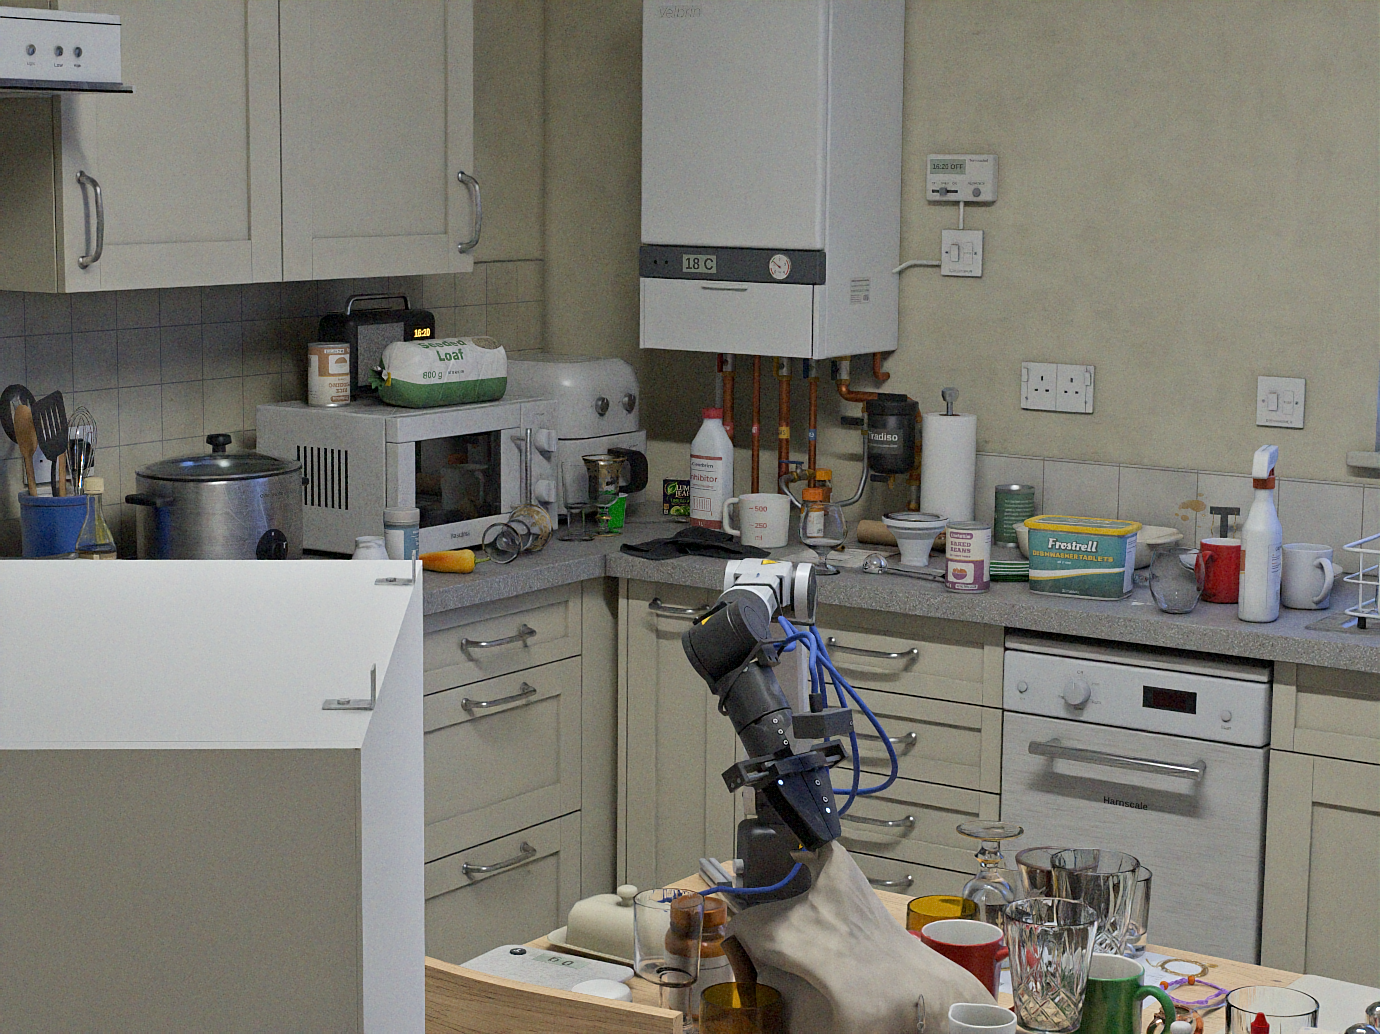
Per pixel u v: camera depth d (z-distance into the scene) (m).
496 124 5.047
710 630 2.401
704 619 2.424
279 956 1.289
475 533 4.414
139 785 1.272
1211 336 4.394
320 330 4.474
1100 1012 2.354
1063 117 4.508
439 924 4.208
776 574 2.592
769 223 4.535
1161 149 4.408
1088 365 4.534
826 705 2.689
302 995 1.293
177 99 3.899
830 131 4.481
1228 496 4.402
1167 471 4.462
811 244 4.489
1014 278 4.600
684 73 4.604
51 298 4.116
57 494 4.031
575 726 4.468
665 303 4.685
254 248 4.057
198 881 1.281
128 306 4.258
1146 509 4.494
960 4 4.600
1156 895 3.920
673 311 4.677
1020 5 4.532
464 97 4.461
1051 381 4.570
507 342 5.126
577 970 2.599
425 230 4.417
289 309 4.585
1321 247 4.263
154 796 1.274
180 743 1.282
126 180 3.826
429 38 4.381
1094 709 3.941
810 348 4.516
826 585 4.173
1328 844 3.770
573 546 4.507
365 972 1.310
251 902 1.284
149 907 1.282
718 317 4.621
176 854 1.278
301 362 4.624
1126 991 2.353
